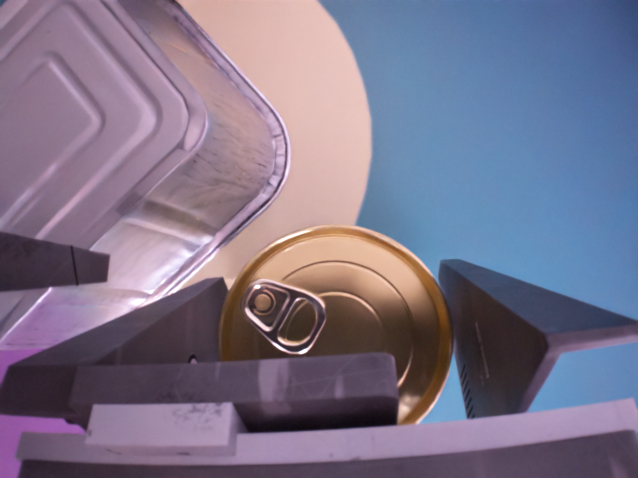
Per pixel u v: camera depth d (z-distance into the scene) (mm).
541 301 99
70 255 94
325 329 161
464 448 67
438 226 197
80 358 86
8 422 211
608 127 191
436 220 197
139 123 143
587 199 192
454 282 149
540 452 65
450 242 196
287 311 160
